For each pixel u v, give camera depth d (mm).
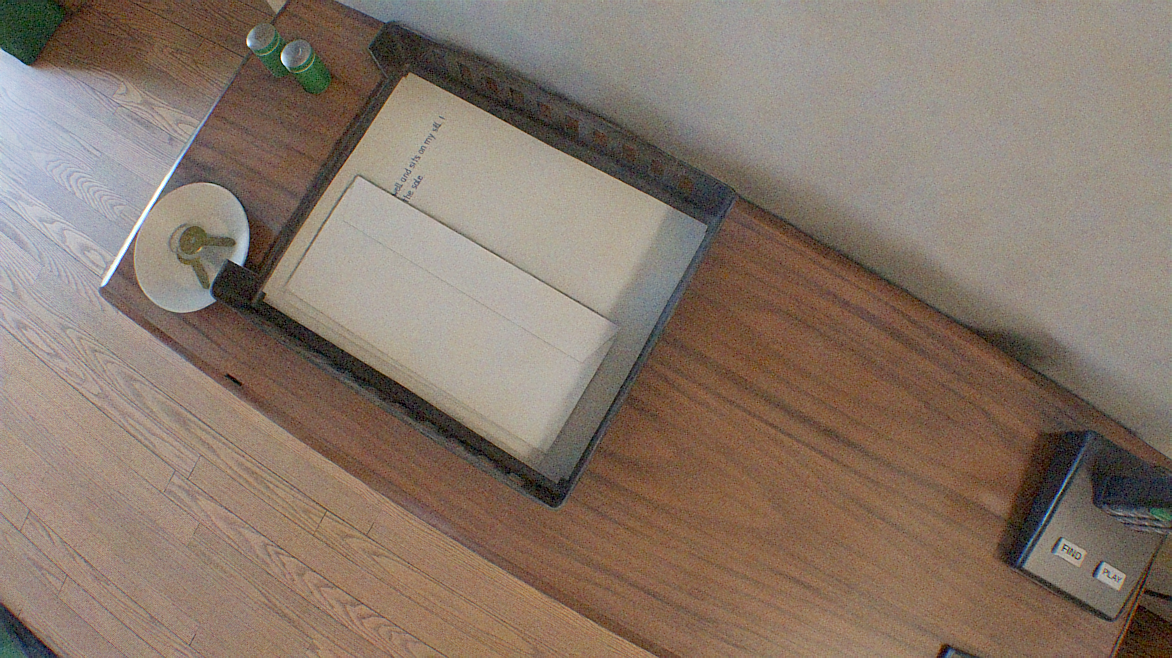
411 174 551
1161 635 1164
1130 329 425
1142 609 1175
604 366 522
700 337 528
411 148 555
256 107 572
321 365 473
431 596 1231
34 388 1317
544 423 511
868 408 516
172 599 1239
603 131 506
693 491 510
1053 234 390
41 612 1238
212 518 1264
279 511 1263
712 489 510
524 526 510
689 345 528
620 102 565
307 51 525
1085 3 237
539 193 545
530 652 1210
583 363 517
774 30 374
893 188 456
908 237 505
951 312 577
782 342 526
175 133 1399
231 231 544
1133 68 249
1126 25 233
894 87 361
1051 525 466
